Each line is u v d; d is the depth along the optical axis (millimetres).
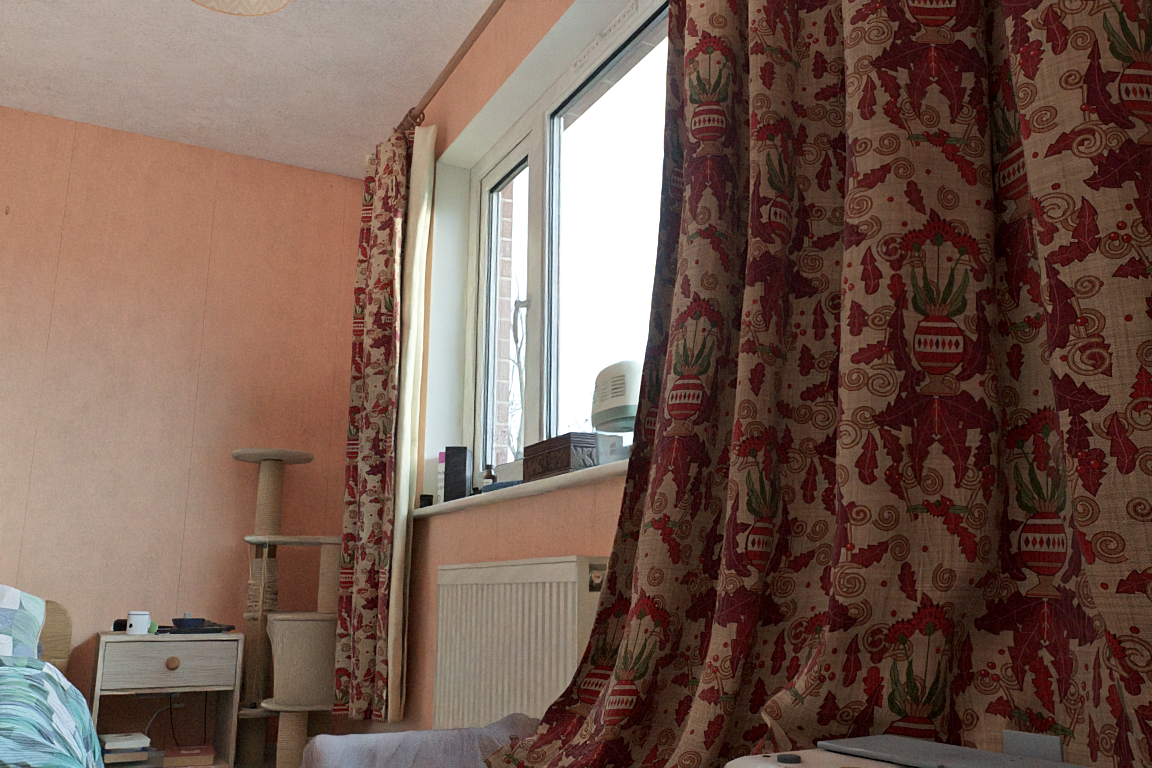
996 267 1095
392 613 2895
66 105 3592
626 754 1236
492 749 1432
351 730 3531
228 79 3405
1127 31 937
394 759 1366
